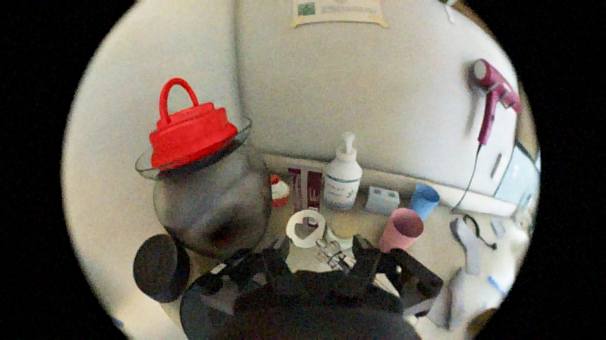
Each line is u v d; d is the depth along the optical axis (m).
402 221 0.245
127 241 0.129
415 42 0.158
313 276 0.073
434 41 0.129
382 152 0.339
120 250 0.104
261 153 0.473
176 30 0.123
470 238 0.187
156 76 0.147
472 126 0.182
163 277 0.098
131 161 0.149
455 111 0.195
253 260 0.098
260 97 0.375
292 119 0.382
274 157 0.455
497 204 0.180
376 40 0.197
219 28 0.219
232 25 0.248
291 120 0.385
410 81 0.220
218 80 0.303
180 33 0.137
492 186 0.193
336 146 0.380
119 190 0.125
